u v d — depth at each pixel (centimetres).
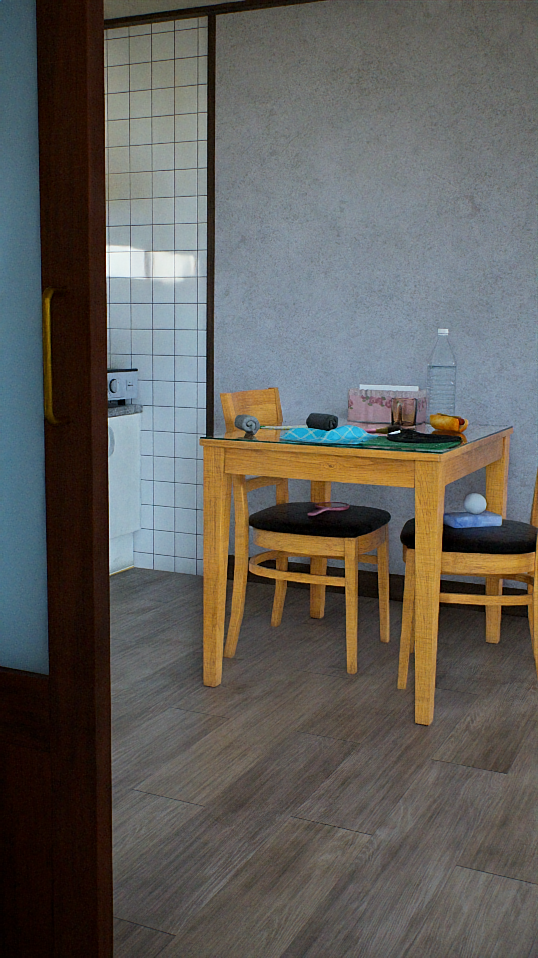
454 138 362.9
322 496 358.9
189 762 244.3
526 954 170.4
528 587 319.4
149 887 189.3
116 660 318.8
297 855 201.6
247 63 392.6
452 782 235.4
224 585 293.5
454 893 188.7
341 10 374.4
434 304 373.6
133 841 206.2
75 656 115.8
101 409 112.3
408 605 293.2
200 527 428.0
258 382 408.0
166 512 434.2
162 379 426.6
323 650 331.7
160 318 423.3
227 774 238.0
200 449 423.2
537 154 351.7
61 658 116.7
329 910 182.6
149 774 237.4
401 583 392.4
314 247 390.6
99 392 111.8
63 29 106.0
